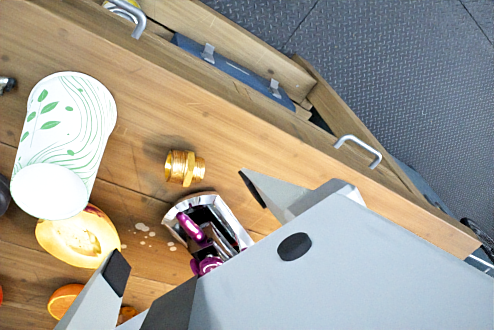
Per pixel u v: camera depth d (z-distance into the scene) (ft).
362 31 4.290
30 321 1.638
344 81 4.689
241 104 1.208
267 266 0.207
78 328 0.378
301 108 3.872
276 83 3.344
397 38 4.445
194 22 3.068
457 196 6.931
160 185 1.291
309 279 0.173
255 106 1.285
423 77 4.917
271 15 3.943
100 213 1.185
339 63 4.506
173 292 0.233
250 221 1.511
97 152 0.879
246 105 1.232
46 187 0.779
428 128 5.560
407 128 5.456
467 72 5.029
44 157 0.728
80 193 0.811
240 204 1.437
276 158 1.332
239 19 3.897
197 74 1.170
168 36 3.093
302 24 4.084
